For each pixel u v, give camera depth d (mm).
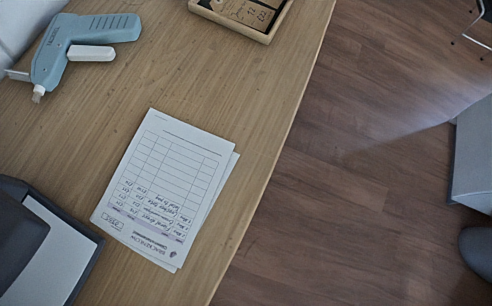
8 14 288
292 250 1025
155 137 302
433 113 1424
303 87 357
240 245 1020
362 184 1192
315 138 1285
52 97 309
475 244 983
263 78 357
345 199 1152
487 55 1659
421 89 1497
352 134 1313
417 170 1243
